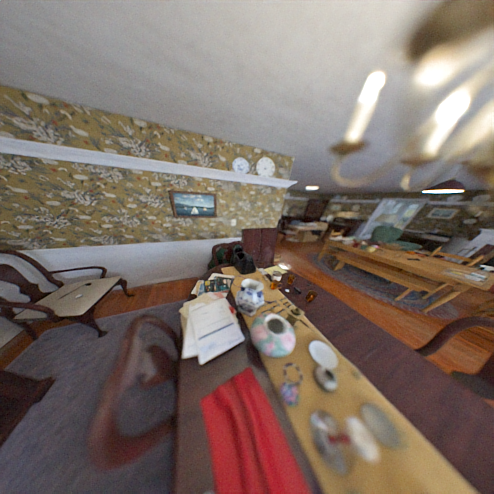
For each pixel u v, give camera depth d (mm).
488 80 558
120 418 732
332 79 596
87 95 790
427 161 141
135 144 1070
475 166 189
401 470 337
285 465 334
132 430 697
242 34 455
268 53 508
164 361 492
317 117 860
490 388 558
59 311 956
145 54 539
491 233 2574
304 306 861
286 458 343
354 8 380
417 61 112
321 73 572
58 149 908
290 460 341
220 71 591
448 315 1619
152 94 751
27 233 1125
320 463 339
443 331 664
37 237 1163
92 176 1080
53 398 788
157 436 331
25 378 737
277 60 531
